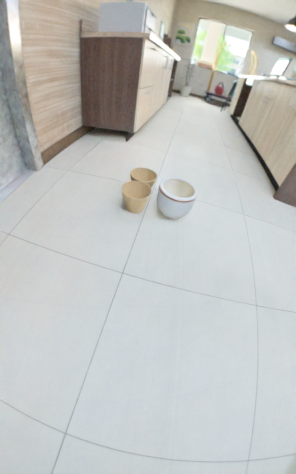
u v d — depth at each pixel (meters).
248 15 2.387
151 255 0.787
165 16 2.348
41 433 0.317
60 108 1.106
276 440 0.320
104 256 0.757
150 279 0.712
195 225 0.937
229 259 0.817
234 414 0.399
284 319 0.631
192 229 0.916
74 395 0.414
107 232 0.842
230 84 3.916
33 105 0.858
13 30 0.464
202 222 0.959
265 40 2.718
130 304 0.637
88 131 1.613
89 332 0.553
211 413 0.406
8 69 0.601
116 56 0.993
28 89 0.765
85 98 1.287
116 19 0.829
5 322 0.517
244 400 0.429
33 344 0.492
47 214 0.872
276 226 1.029
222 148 1.760
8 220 0.815
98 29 0.995
